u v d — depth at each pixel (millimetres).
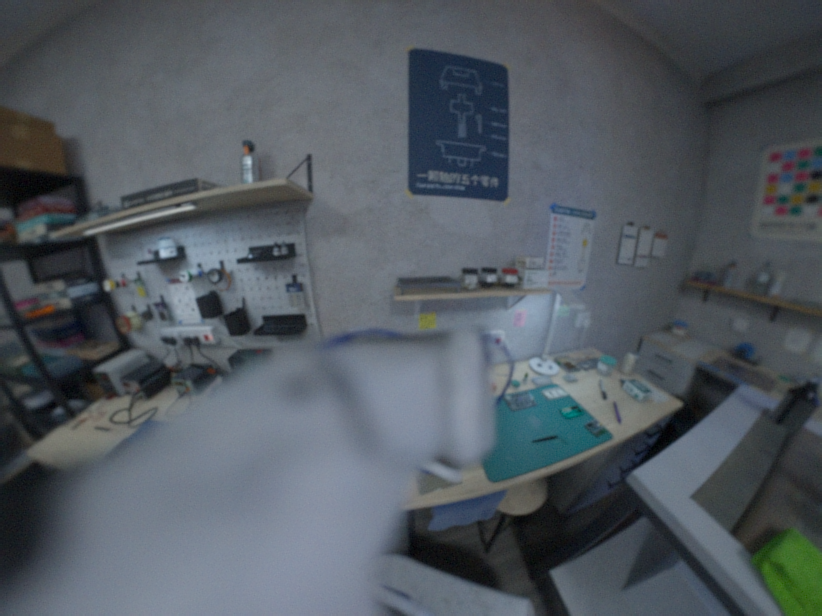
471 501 456
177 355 711
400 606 127
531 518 767
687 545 152
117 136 427
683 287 1096
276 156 598
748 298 679
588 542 349
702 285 903
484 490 423
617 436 496
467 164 694
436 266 803
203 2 333
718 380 835
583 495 646
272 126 561
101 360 541
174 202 413
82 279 484
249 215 629
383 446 64
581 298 952
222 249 647
